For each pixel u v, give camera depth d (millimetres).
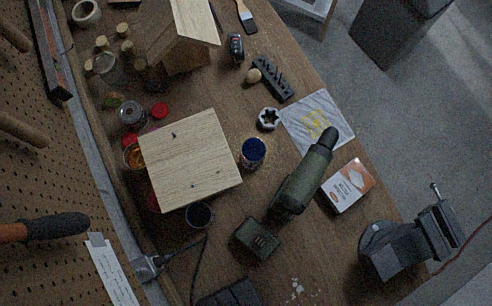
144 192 914
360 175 890
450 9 2158
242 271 866
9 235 245
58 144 554
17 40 433
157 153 718
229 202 911
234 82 997
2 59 449
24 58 543
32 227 279
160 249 877
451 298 1633
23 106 469
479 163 1866
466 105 1963
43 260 341
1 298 243
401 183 1833
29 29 627
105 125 961
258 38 1036
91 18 1013
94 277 446
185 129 731
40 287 308
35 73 573
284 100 969
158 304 713
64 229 338
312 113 973
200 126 733
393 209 908
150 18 849
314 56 2022
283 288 855
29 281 295
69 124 658
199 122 736
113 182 850
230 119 968
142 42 1030
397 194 1817
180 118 968
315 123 965
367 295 849
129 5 1049
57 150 538
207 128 732
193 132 730
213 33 863
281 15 2095
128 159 884
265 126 939
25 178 389
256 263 871
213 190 700
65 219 347
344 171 893
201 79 999
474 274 1695
